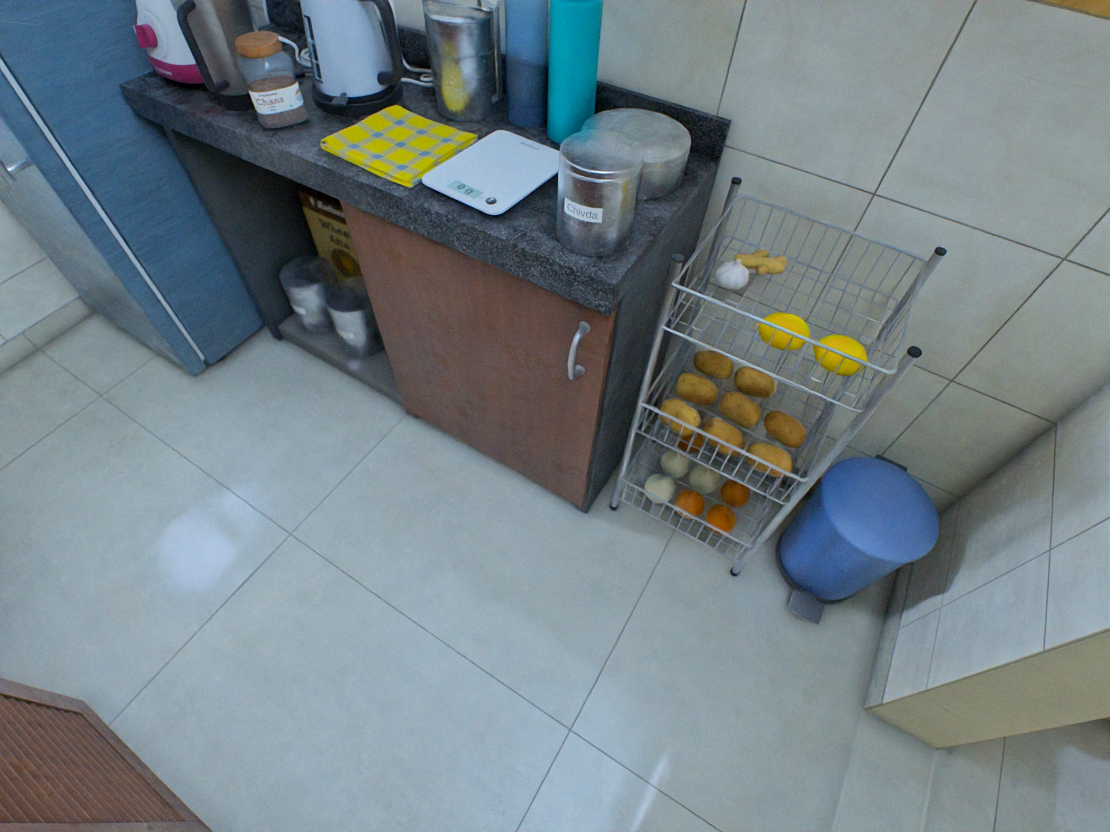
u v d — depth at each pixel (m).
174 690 1.177
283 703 1.172
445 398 1.387
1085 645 0.714
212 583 1.321
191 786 1.074
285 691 1.186
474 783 1.098
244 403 1.648
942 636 1.040
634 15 0.921
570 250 0.828
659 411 1.061
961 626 0.994
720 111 0.956
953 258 0.916
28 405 1.618
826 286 1.077
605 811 1.076
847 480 1.154
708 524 1.248
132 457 1.523
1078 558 0.785
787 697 1.210
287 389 1.685
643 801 1.087
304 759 1.111
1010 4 0.671
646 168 0.869
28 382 1.671
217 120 1.042
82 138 1.144
